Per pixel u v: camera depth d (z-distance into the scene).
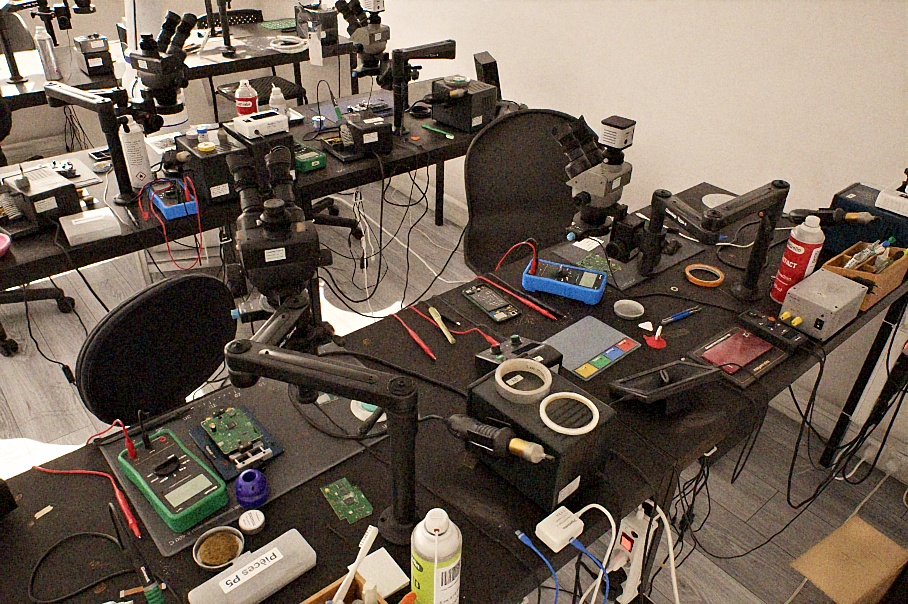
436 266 3.190
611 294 1.667
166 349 1.368
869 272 1.662
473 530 1.086
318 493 1.138
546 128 2.340
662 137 2.478
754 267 1.634
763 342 1.499
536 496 1.112
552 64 2.755
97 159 2.220
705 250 1.862
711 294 1.680
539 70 2.819
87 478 1.149
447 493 1.146
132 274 3.055
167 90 2.150
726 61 2.201
